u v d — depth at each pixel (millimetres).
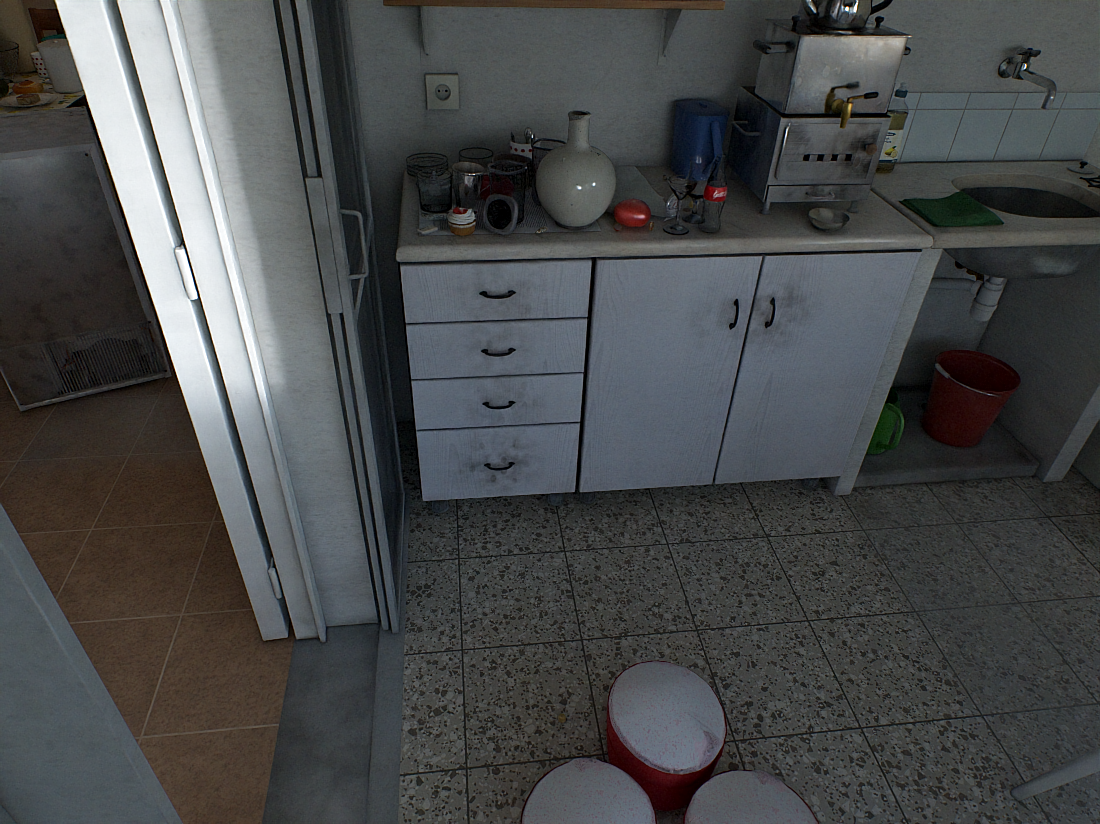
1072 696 1770
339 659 1789
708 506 2261
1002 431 2531
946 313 2559
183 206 1167
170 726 1646
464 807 1523
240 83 1100
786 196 1798
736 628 1901
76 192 2252
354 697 1710
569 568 2047
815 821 1363
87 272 2387
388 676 1756
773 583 2024
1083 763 1407
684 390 1966
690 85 1999
